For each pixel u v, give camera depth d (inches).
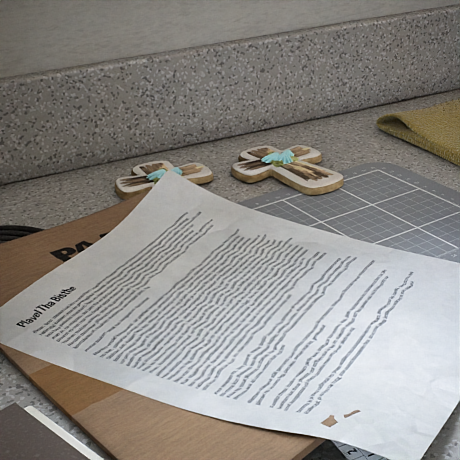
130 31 28.97
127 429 16.52
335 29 31.69
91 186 27.95
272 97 31.63
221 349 18.77
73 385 17.89
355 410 16.16
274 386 17.38
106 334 19.57
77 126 28.65
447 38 34.21
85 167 29.43
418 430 15.62
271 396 17.06
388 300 20.22
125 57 29.26
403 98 34.43
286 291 20.79
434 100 34.46
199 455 15.69
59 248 23.01
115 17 28.54
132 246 23.17
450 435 16.20
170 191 25.16
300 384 17.35
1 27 27.01
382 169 27.93
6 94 27.14
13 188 28.09
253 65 30.73
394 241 23.29
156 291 21.13
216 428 16.34
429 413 16.21
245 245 23.03
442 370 17.71
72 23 27.97
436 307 19.98
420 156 29.06
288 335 19.07
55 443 13.18
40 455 12.95
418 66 34.12
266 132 31.91
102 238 23.55
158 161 28.84
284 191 26.67
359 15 32.83
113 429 16.54
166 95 29.66
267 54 30.81
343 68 32.54
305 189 26.26
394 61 33.48
